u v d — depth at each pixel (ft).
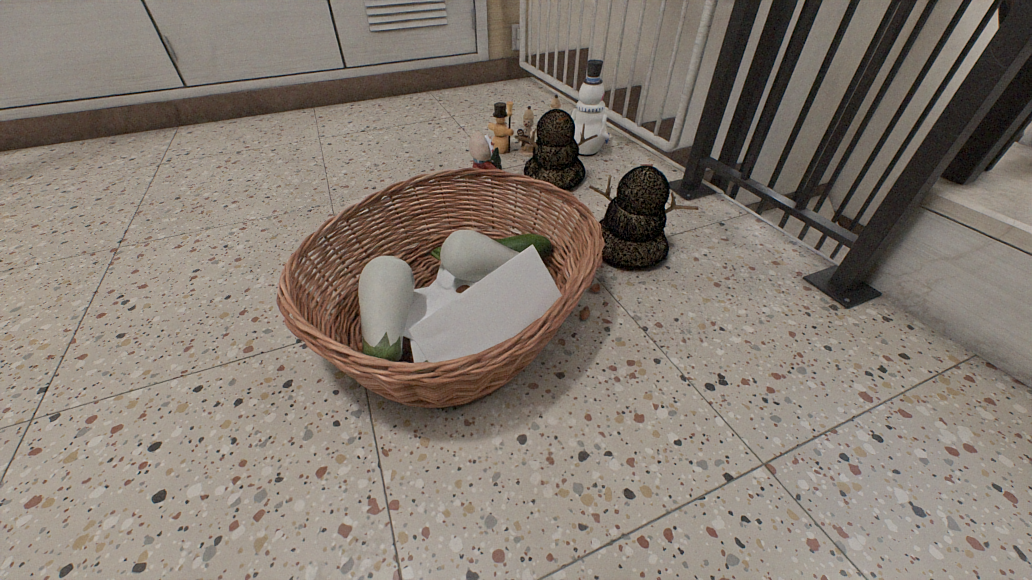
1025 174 1.920
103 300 2.241
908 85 7.824
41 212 2.955
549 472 1.500
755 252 2.450
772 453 1.537
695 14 5.648
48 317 2.150
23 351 1.979
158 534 1.370
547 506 1.413
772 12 2.411
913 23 7.384
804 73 7.110
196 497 1.457
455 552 1.315
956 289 1.862
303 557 1.313
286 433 1.634
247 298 2.231
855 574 1.253
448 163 3.430
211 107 4.184
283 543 1.344
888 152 8.389
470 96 4.724
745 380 1.780
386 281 1.783
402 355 1.861
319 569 1.288
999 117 1.697
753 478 1.472
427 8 4.402
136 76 3.859
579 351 1.916
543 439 1.595
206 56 3.963
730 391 1.740
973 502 1.398
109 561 1.315
